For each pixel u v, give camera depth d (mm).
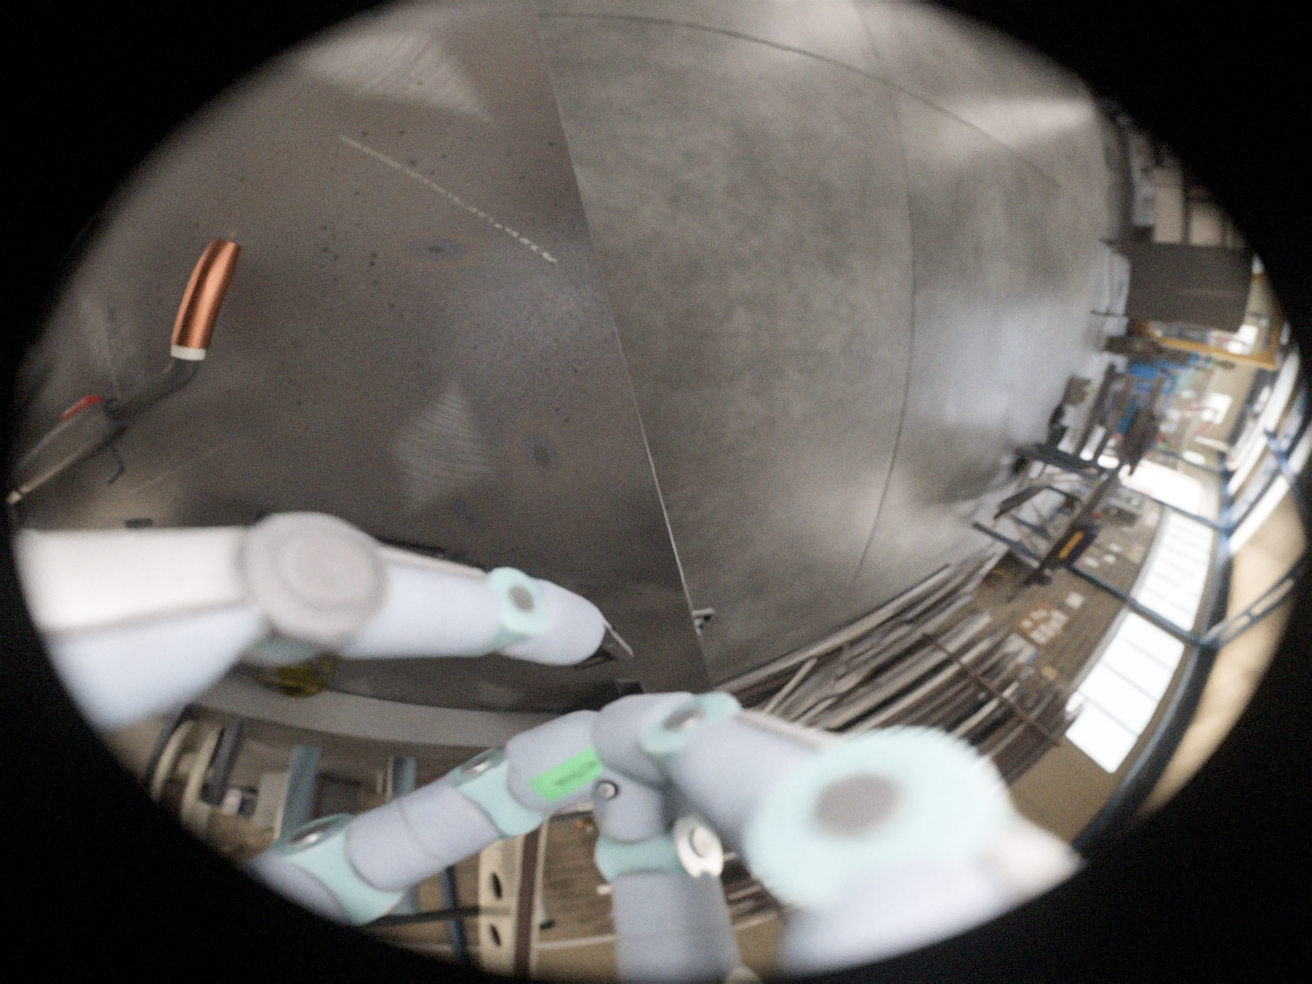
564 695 481
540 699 467
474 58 77
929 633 4293
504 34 68
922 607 3527
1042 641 3612
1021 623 4084
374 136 94
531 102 110
